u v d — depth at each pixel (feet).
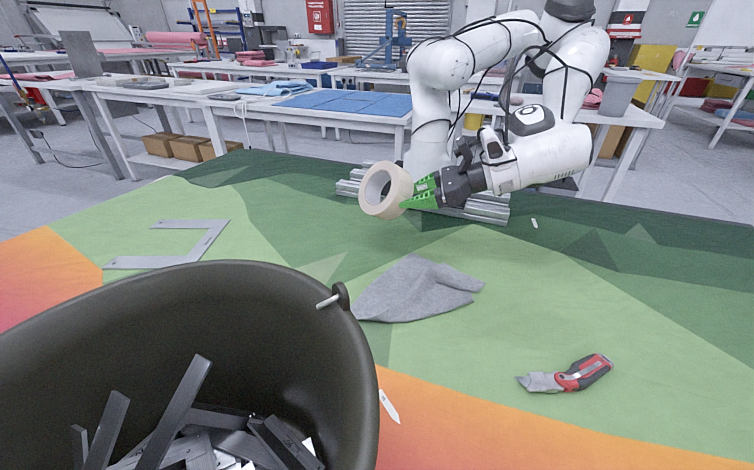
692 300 1.995
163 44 20.017
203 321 1.083
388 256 2.343
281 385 1.226
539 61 2.659
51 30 21.657
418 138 2.848
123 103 8.946
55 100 14.911
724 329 1.797
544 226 2.754
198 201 3.059
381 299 1.950
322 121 5.702
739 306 1.956
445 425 1.329
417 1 22.869
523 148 1.737
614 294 2.031
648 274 2.210
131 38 26.098
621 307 1.933
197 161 8.385
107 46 24.258
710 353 1.657
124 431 1.028
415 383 1.488
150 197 3.117
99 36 24.087
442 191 1.910
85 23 23.570
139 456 0.944
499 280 2.131
